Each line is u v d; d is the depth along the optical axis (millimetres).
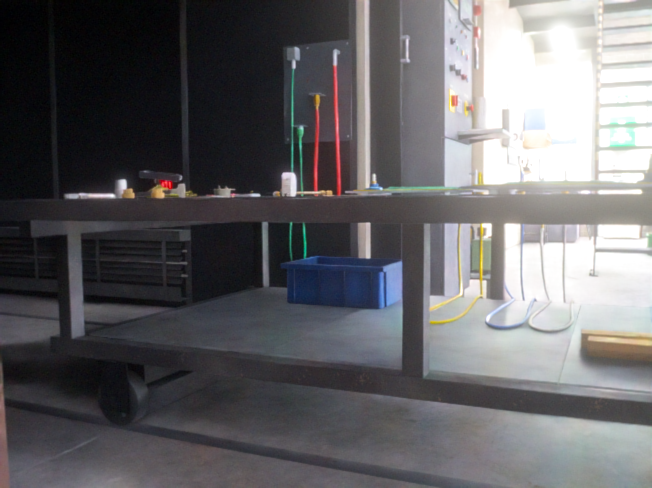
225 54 3449
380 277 2200
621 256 6540
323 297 2292
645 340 1515
